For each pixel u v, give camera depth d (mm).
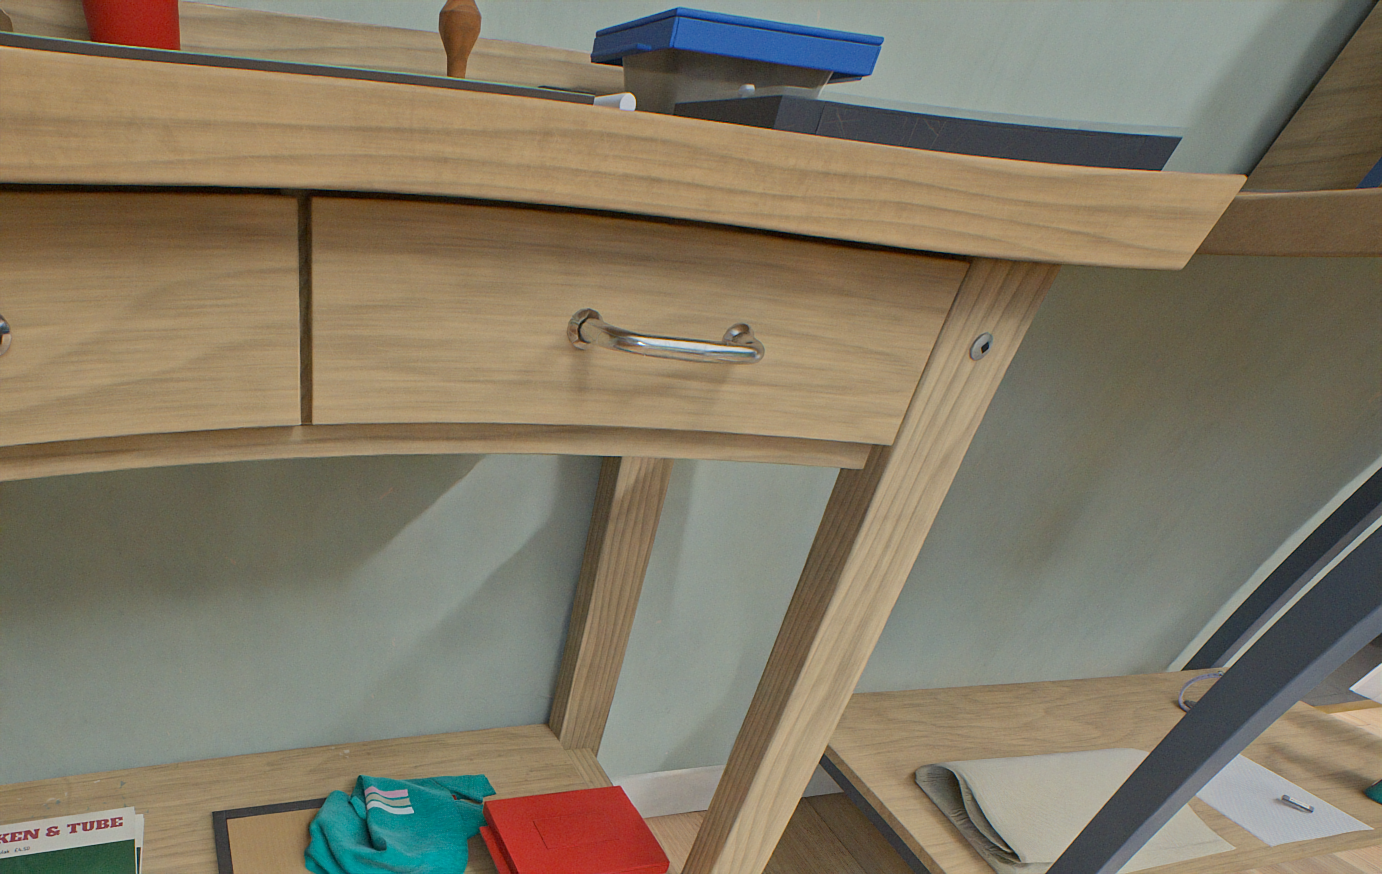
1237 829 965
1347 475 1162
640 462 816
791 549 1015
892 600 568
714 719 1217
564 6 563
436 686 1046
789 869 1264
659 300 377
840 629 577
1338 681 1974
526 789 1008
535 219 338
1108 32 666
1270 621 1404
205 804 953
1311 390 1020
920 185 328
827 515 543
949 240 348
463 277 351
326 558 879
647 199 309
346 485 822
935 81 656
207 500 796
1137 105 713
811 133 323
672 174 304
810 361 418
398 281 346
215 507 804
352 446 419
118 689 930
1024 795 909
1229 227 507
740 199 316
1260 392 1000
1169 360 926
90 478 747
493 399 399
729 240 362
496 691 1076
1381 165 462
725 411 431
